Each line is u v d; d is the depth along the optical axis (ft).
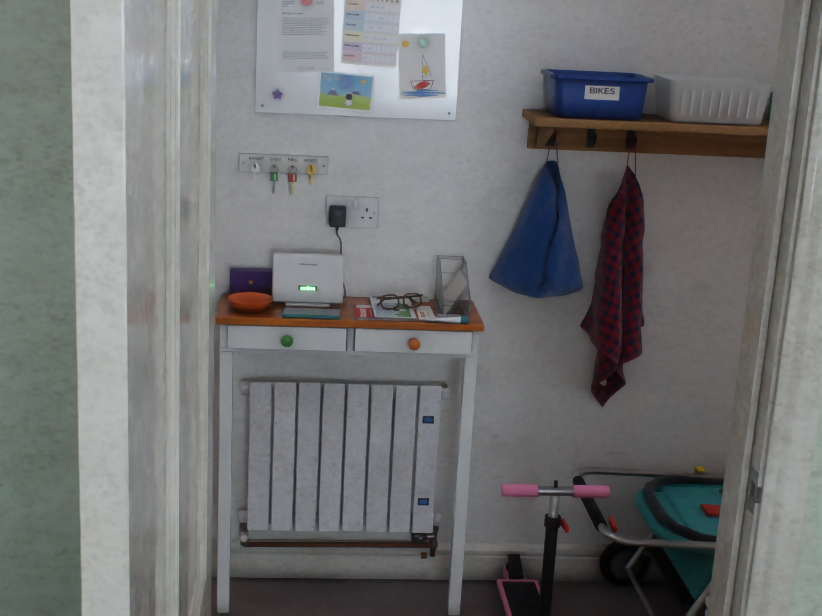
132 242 2.865
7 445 5.775
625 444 12.066
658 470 11.937
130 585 3.009
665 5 10.978
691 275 11.659
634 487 12.195
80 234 2.756
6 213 5.491
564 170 11.305
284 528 11.741
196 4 4.765
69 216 5.515
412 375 11.721
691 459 12.159
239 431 11.744
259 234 11.258
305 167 11.081
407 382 11.736
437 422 11.570
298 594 11.812
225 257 11.291
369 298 11.431
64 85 5.364
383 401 11.476
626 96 10.546
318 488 11.956
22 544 5.911
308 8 10.723
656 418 12.018
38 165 5.446
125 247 2.772
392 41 10.847
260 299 11.004
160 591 4.089
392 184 11.224
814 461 6.097
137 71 2.864
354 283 11.443
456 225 11.368
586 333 11.736
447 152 11.184
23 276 5.571
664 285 11.665
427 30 10.847
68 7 5.279
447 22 10.841
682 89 10.539
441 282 10.932
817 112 5.600
